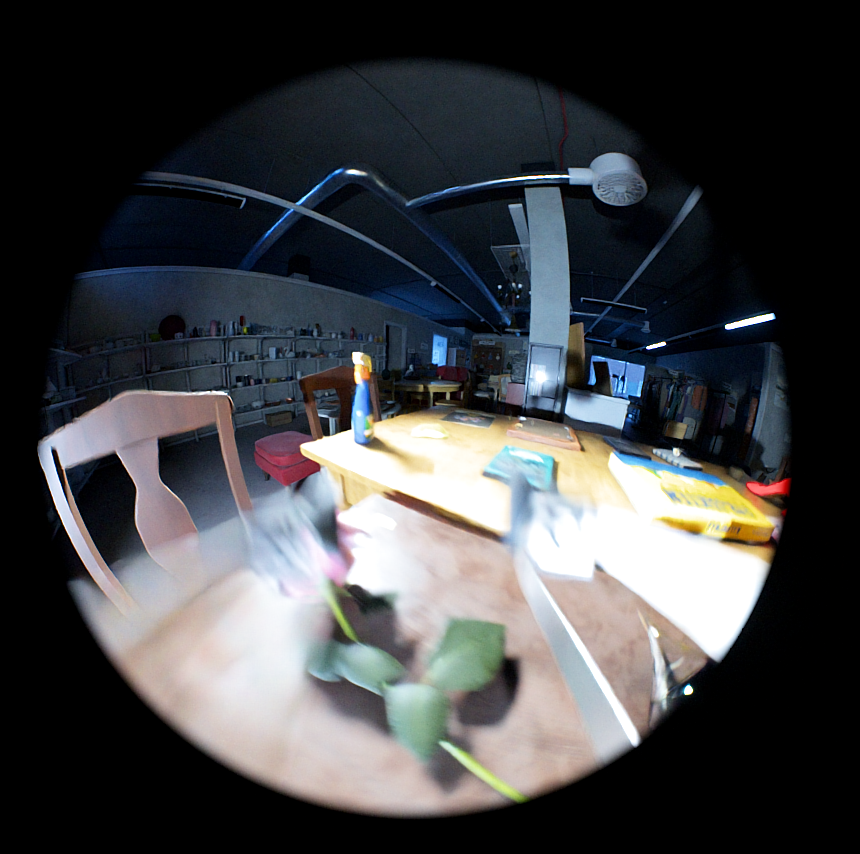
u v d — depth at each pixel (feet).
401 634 0.481
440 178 5.315
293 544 0.200
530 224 4.661
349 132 2.805
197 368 7.084
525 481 0.276
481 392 13.962
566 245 4.352
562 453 1.785
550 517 0.195
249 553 0.172
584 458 1.674
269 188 4.580
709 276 3.464
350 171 3.725
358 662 0.318
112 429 0.523
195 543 0.948
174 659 0.194
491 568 0.720
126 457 0.615
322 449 1.682
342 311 14.151
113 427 0.529
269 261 11.244
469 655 0.358
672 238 3.387
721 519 0.442
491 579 0.671
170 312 5.407
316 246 10.626
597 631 0.391
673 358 16.338
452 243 8.797
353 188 5.818
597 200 4.054
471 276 12.242
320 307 12.580
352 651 0.342
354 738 0.194
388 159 4.282
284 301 10.393
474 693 0.309
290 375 11.866
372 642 0.450
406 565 0.741
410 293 21.884
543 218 4.355
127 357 4.198
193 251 6.607
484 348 23.552
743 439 3.246
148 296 4.192
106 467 3.830
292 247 10.139
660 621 0.312
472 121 2.351
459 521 1.031
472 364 24.283
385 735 0.210
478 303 23.652
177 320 5.688
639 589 0.471
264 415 10.967
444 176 5.174
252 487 5.166
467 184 4.352
